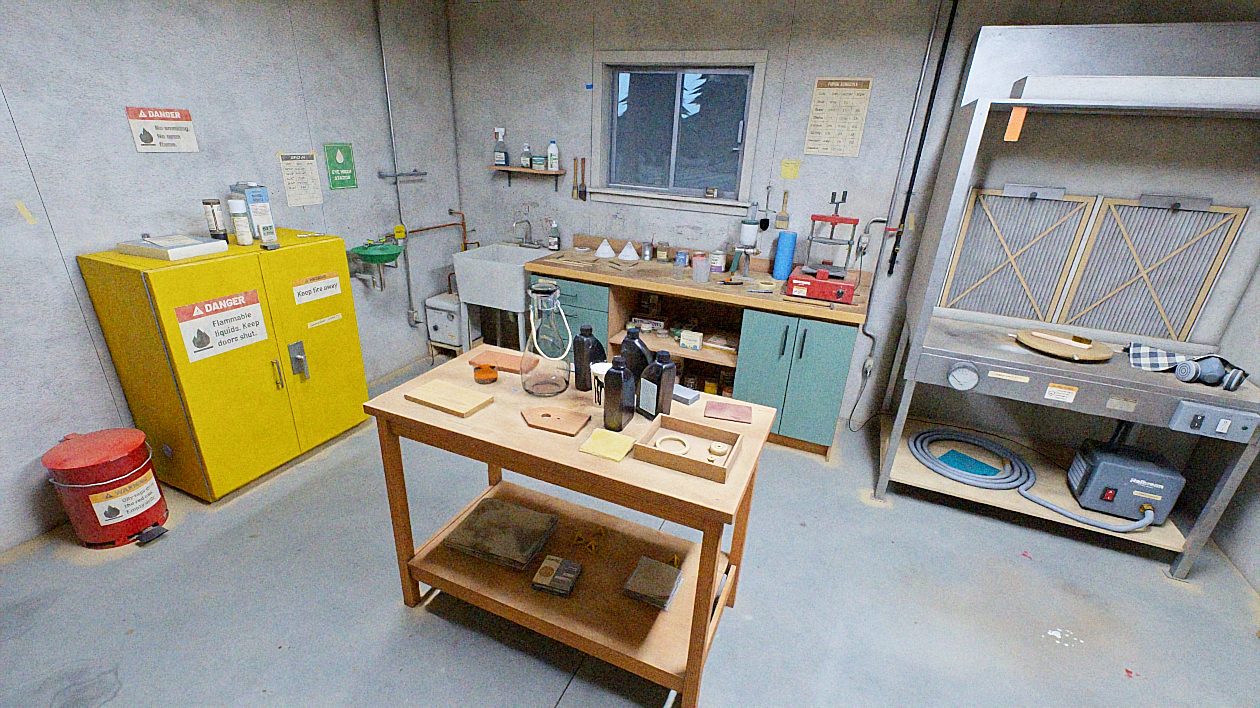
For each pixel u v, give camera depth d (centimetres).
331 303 285.1
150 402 242.5
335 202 329.3
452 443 167.9
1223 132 227.3
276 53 281.5
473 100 393.7
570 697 177.5
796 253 340.9
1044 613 219.2
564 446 156.2
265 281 250.4
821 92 305.6
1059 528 269.2
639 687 181.8
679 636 174.7
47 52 206.3
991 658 198.6
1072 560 248.5
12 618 194.8
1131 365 238.0
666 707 175.9
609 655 172.6
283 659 185.1
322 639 192.9
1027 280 270.9
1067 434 315.4
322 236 283.1
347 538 239.6
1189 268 246.0
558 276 344.5
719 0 310.3
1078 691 188.1
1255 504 245.9
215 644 189.1
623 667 171.9
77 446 221.2
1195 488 286.5
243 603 205.4
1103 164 245.9
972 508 280.9
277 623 198.0
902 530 262.2
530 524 212.4
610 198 376.2
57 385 228.1
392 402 175.6
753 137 326.6
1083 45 235.2
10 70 198.6
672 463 147.2
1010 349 250.1
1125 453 257.4
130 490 225.8
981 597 225.4
